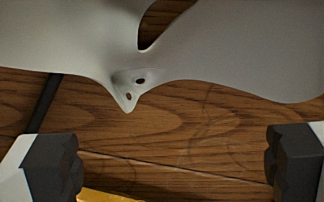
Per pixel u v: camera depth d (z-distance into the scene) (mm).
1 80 238
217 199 324
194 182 308
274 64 212
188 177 303
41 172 83
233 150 279
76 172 97
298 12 174
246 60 216
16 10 138
